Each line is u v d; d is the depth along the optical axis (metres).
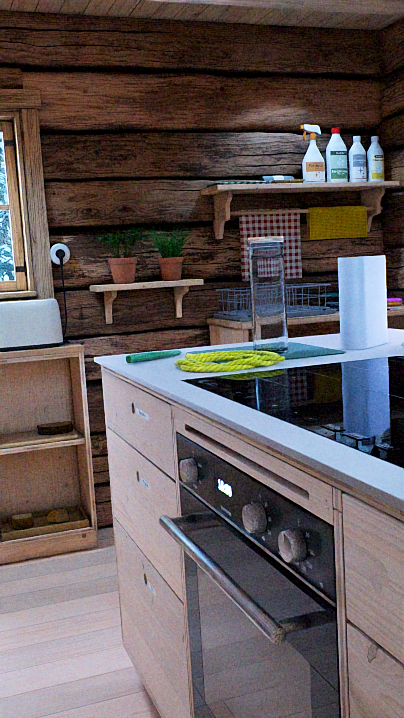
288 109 3.501
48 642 2.386
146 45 3.251
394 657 0.799
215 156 3.407
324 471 0.862
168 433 1.492
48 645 2.367
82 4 3.026
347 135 3.621
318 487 0.912
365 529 0.819
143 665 1.909
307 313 3.207
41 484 3.279
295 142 3.530
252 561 1.139
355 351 1.838
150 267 3.365
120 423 1.881
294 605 1.012
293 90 3.503
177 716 1.644
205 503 1.318
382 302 1.932
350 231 3.532
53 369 3.244
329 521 0.895
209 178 3.493
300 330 3.647
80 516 3.252
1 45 3.051
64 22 3.125
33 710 2.020
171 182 3.350
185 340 3.451
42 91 3.123
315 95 3.540
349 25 3.508
